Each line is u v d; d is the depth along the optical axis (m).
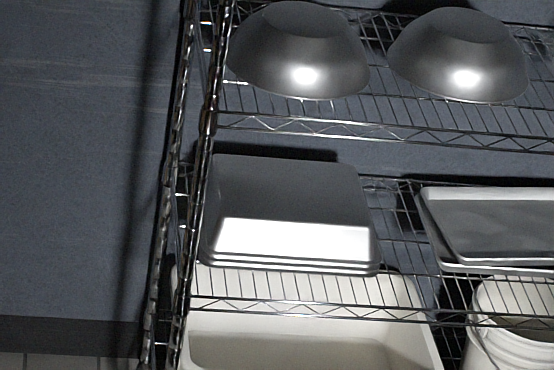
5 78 2.558
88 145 2.656
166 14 2.524
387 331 2.832
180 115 2.586
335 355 2.802
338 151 2.726
